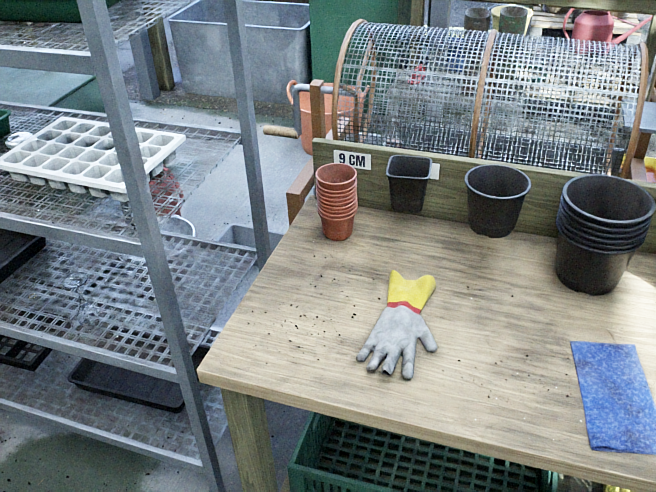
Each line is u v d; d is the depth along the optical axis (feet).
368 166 4.772
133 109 13.151
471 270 4.351
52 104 6.692
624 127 4.775
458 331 3.888
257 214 5.400
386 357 3.685
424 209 4.845
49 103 6.663
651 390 3.458
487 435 3.274
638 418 3.302
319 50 12.022
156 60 13.462
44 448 6.494
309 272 4.397
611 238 3.742
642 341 3.756
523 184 4.104
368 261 4.472
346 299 4.161
